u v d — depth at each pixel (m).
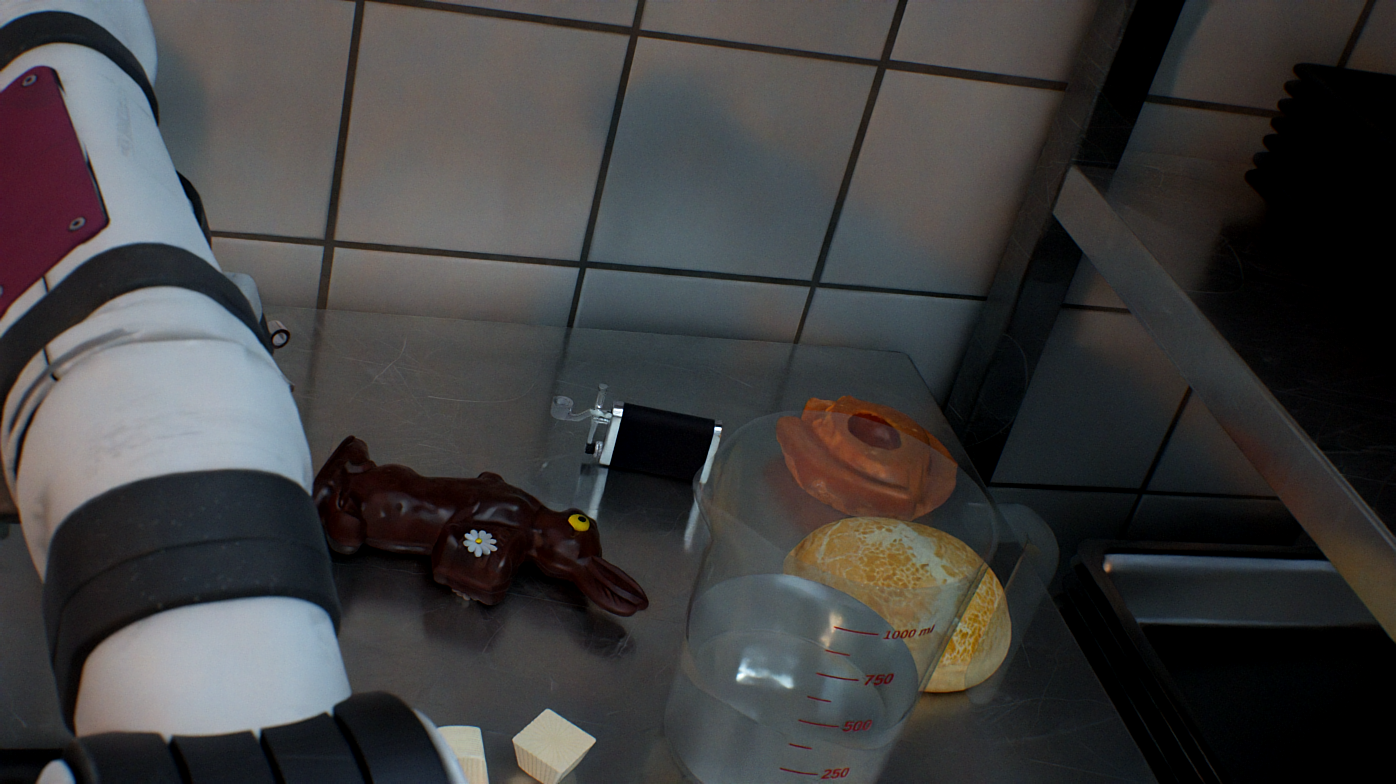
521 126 0.974
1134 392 1.199
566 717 0.766
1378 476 0.786
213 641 0.281
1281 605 1.236
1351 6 1.053
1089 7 1.012
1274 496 1.295
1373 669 1.234
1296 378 0.849
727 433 0.986
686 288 1.064
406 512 0.810
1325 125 0.943
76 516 0.293
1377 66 1.083
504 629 0.805
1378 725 1.180
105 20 0.441
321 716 0.279
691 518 0.910
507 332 1.023
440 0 0.921
